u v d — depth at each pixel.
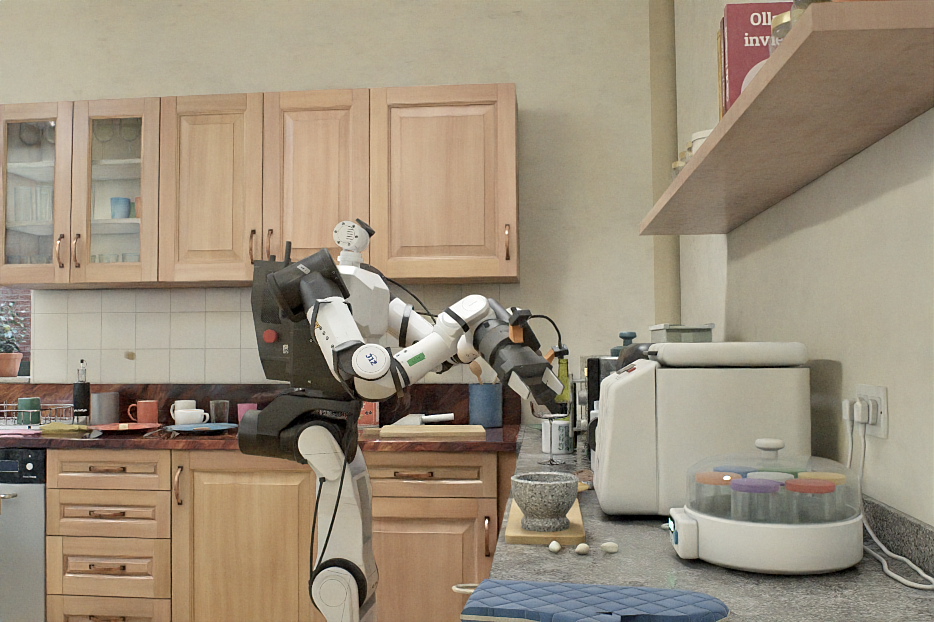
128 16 3.514
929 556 1.096
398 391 1.755
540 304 3.301
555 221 3.309
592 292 3.284
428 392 3.307
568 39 3.333
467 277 3.020
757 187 1.680
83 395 3.155
